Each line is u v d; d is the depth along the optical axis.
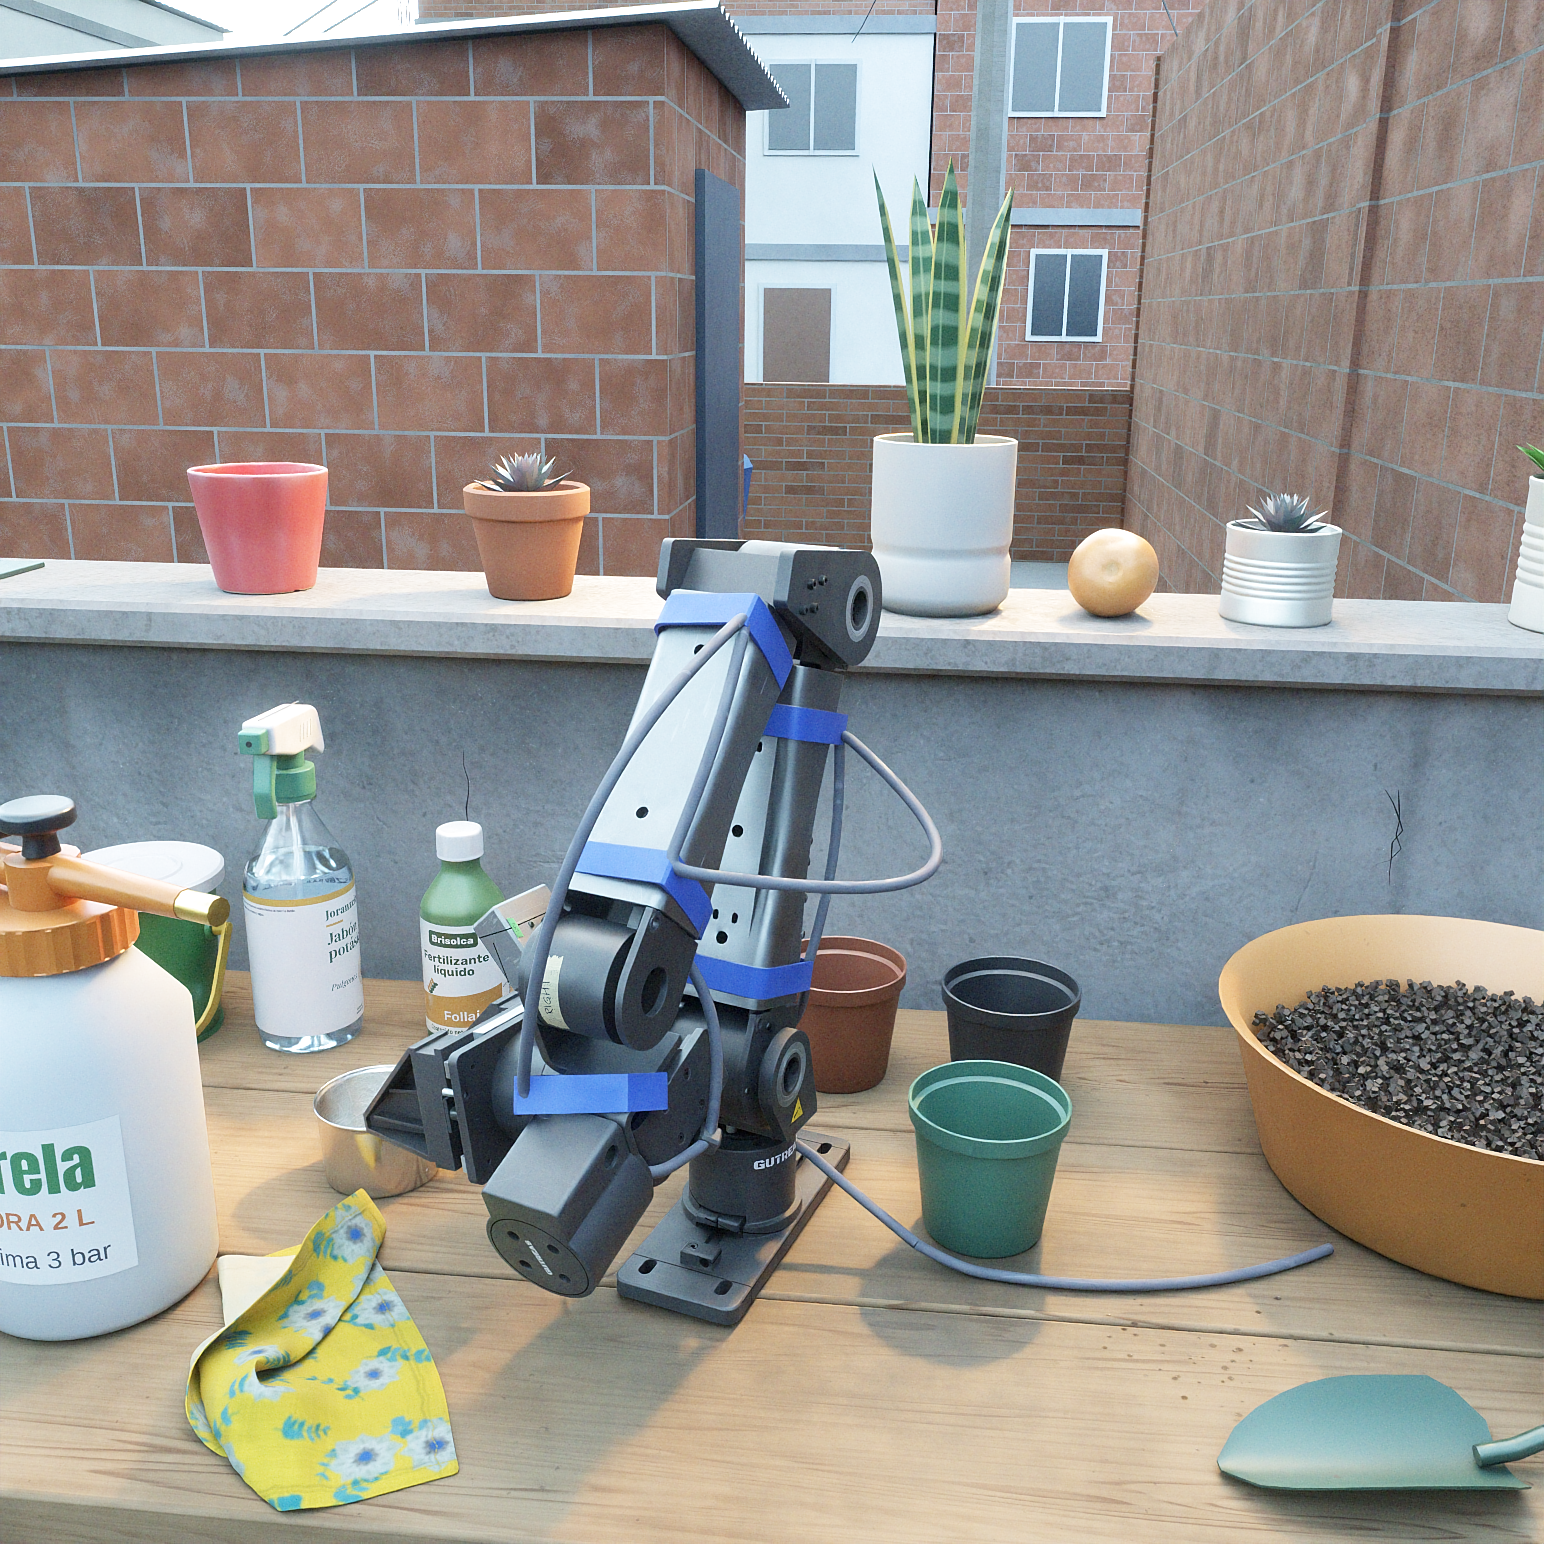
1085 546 1.130
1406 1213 0.840
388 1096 0.838
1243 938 1.164
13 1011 0.749
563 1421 0.739
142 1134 0.777
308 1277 0.821
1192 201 6.823
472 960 1.079
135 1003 0.777
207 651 1.181
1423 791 1.116
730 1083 0.818
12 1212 0.760
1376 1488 0.673
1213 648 1.079
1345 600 1.232
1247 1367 0.784
